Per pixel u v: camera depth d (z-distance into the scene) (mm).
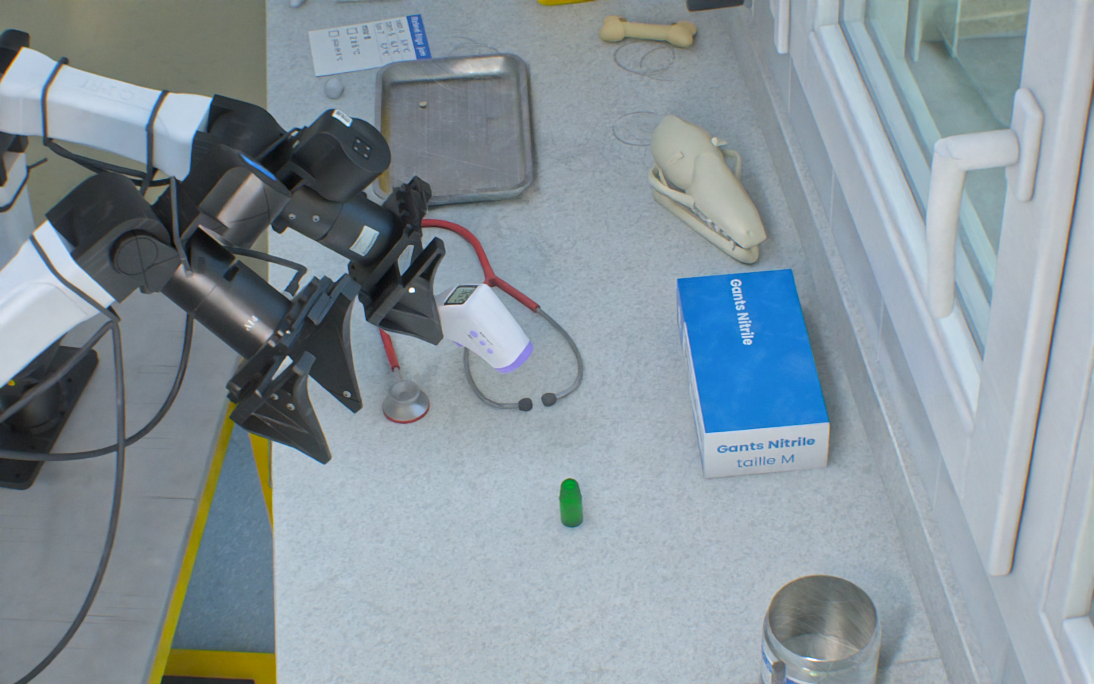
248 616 2874
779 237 2061
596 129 2227
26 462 1898
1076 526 1179
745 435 1768
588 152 2195
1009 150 1095
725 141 2069
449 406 1901
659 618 1686
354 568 1752
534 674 1649
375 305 1705
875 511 1762
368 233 1686
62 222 1369
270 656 2551
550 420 1878
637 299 2002
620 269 2039
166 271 1372
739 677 1632
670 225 2088
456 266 2060
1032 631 1295
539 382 1918
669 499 1790
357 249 1691
